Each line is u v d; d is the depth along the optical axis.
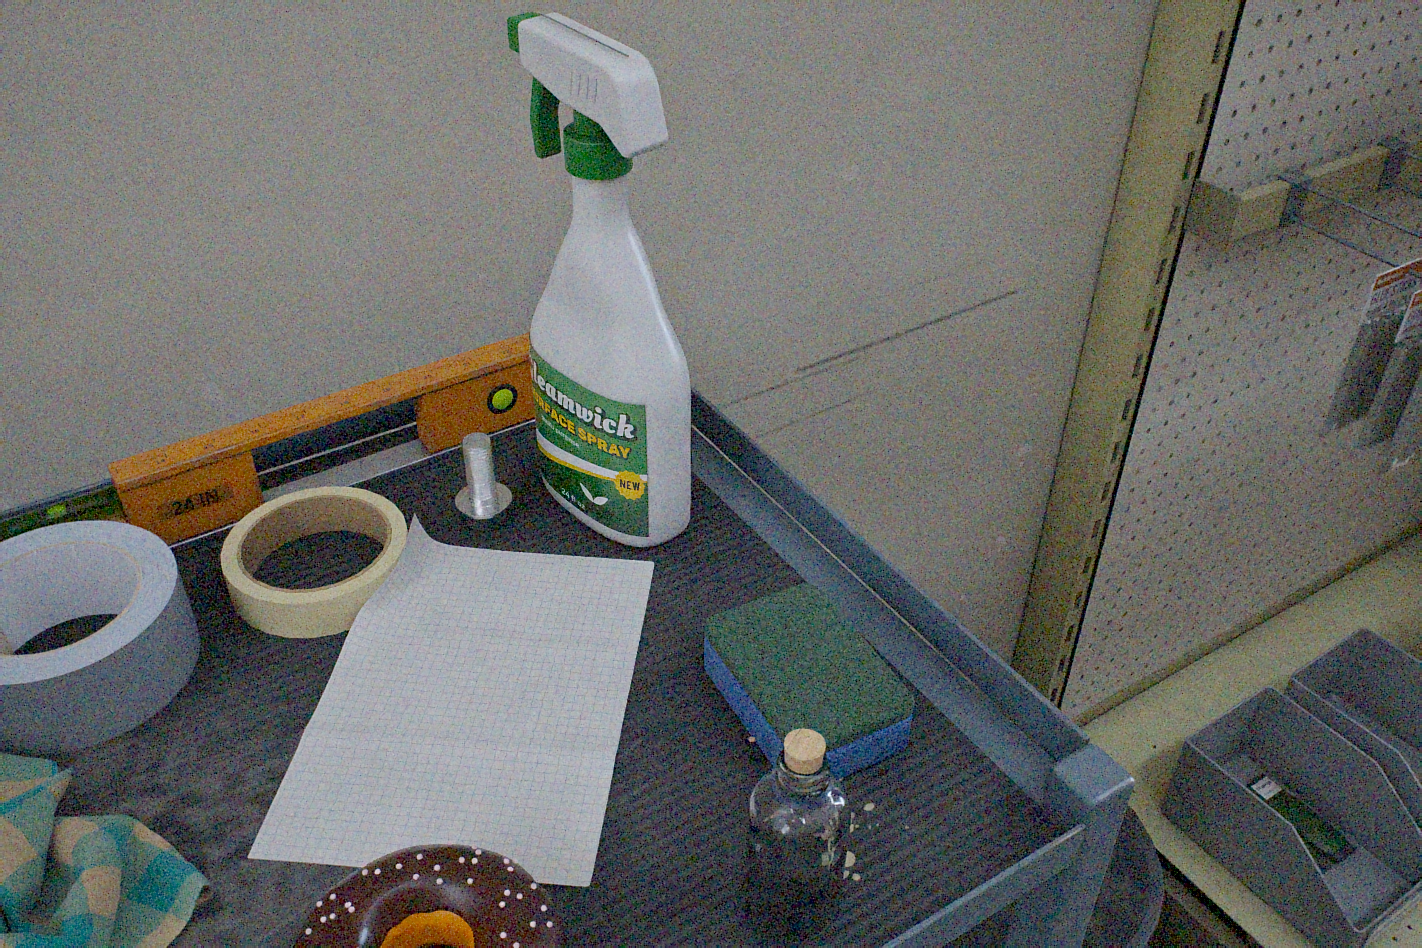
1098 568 1.369
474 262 0.815
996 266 1.108
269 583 0.679
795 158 0.918
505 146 0.784
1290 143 1.142
